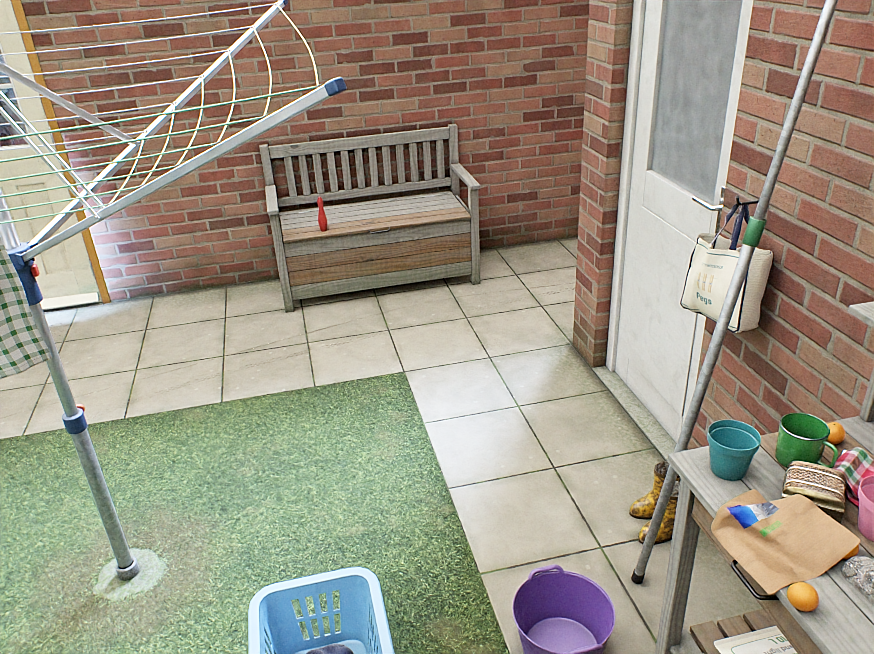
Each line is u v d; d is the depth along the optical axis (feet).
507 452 10.071
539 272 15.106
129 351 13.102
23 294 4.713
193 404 11.510
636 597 7.832
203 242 14.773
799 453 5.289
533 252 16.022
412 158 14.782
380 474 9.809
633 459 9.804
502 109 14.883
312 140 14.315
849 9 5.587
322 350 12.774
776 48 6.442
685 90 9.800
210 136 13.851
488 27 14.067
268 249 15.151
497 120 14.967
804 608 4.237
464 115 14.764
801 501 4.830
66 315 14.507
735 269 6.350
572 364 11.953
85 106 13.129
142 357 12.890
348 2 13.305
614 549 8.438
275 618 7.212
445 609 7.827
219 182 14.289
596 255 10.940
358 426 10.777
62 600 8.208
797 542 4.649
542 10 14.146
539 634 7.481
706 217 8.446
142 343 13.337
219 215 14.591
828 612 4.297
